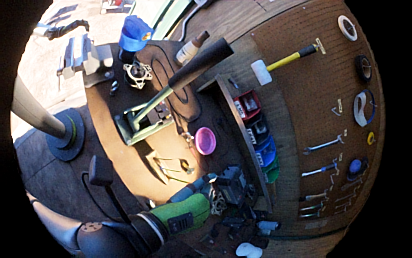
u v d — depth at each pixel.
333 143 0.267
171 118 0.411
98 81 0.284
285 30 0.297
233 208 0.542
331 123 0.288
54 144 0.412
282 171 0.569
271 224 0.528
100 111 0.287
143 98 0.405
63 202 0.314
